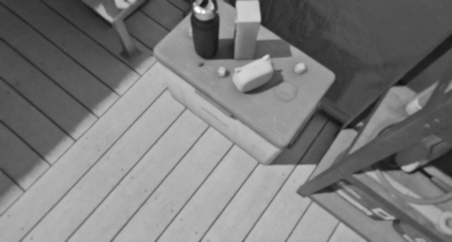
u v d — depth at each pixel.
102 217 1.267
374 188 0.862
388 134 0.640
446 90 0.515
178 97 1.387
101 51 1.538
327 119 1.468
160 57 1.118
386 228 1.218
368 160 0.746
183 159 1.368
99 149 1.365
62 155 1.357
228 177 1.350
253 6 0.952
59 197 1.286
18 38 1.541
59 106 1.427
